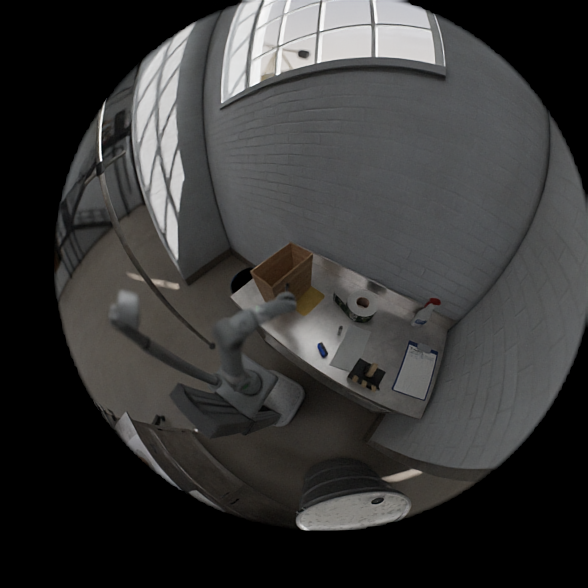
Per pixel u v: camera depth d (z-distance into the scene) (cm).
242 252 241.8
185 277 203.5
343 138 74.0
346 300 109.7
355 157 77.4
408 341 86.6
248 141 110.1
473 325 66.9
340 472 47.7
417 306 97.0
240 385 48.0
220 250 249.0
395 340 87.8
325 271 128.8
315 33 40.9
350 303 98.1
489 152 35.7
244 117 96.1
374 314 101.8
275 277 103.1
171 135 100.6
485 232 55.6
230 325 41.0
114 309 16.5
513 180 33.1
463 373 51.2
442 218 68.2
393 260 99.8
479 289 70.0
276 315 54.7
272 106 79.7
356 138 70.5
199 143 140.0
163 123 80.8
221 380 60.8
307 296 110.6
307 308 103.7
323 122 73.2
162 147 99.3
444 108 37.3
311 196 109.4
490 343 43.6
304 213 122.1
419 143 55.2
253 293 109.8
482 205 51.0
